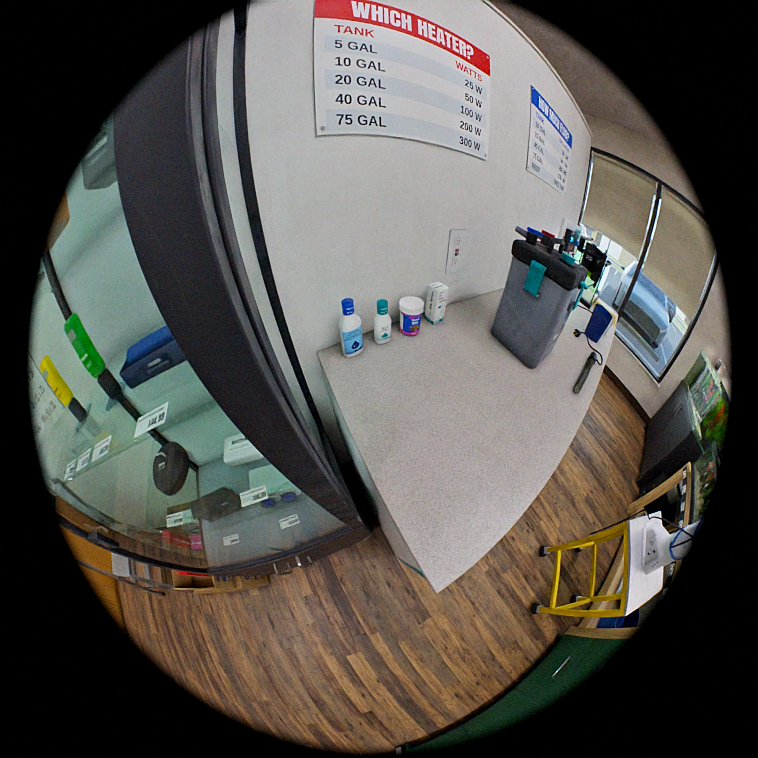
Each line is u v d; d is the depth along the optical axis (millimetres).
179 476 306
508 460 379
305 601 684
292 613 620
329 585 766
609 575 375
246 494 335
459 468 381
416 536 300
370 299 610
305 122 249
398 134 335
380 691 302
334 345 634
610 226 1074
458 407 479
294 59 132
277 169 291
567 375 528
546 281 411
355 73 198
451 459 395
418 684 326
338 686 315
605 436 1157
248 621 515
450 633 544
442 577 245
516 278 496
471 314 744
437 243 596
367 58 174
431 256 617
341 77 197
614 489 820
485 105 314
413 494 353
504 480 351
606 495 822
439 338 648
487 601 637
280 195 329
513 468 365
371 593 745
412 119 315
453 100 294
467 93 280
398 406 487
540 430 415
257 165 265
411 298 626
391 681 353
